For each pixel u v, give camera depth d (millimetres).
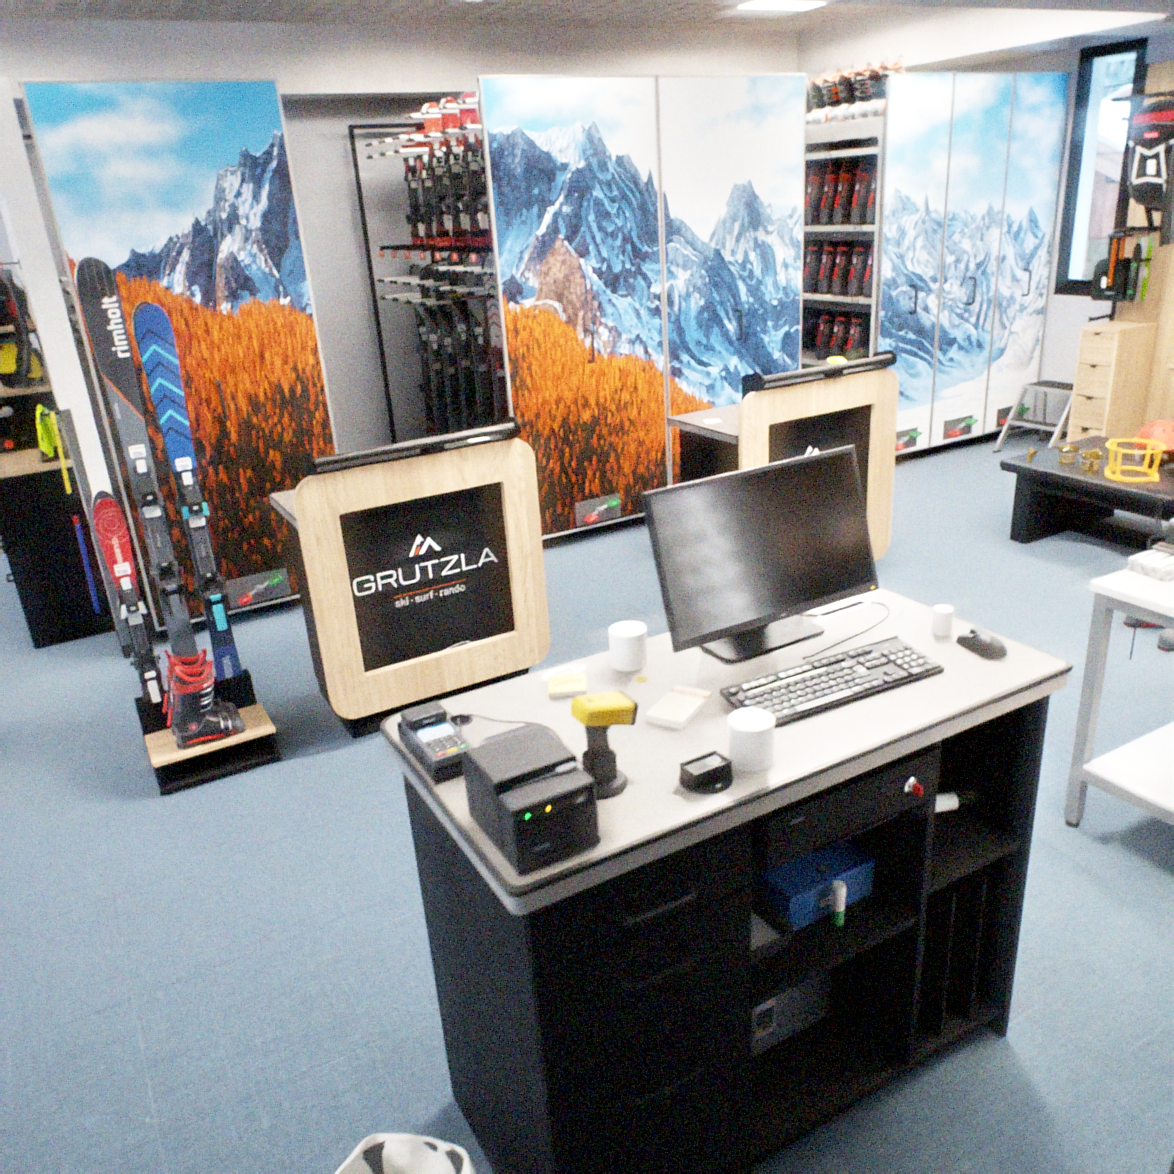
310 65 6098
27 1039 2533
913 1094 2215
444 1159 1838
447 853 1797
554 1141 1656
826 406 4478
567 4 5997
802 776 1658
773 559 2063
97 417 6417
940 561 5225
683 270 5592
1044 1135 2101
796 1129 2052
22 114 5751
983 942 2314
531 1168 1809
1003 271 6848
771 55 7647
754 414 4288
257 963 2738
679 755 1741
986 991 2345
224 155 4292
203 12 5527
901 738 1757
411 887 3001
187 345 4446
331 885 3034
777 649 2111
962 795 2260
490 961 1715
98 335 3334
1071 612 4530
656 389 5741
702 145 5414
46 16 5342
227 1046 2470
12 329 4447
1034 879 2855
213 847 3257
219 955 2777
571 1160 1692
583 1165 1712
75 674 4593
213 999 2622
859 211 6419
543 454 5504
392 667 3773
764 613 2054
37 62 5434
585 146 5086
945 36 6580
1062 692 3852
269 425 4728
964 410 7075
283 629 4934
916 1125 2143
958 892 2209
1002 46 6243
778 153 5668
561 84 4928
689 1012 1729
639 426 5760
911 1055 2177
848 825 1766
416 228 6622
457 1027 2069
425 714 1800
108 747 3928
